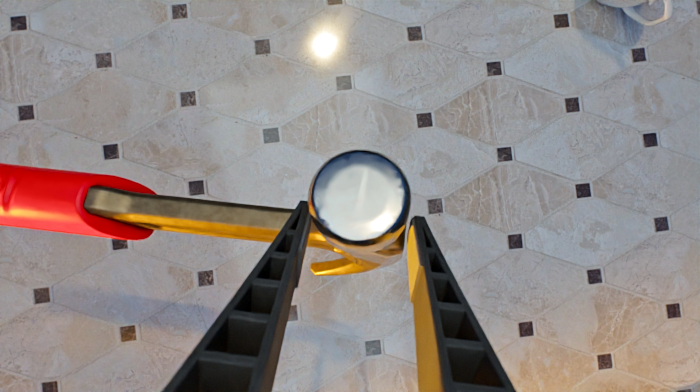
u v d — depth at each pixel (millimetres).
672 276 561
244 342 122
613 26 570
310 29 551
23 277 523
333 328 538
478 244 551
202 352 107
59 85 534
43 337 521
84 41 537
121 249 530
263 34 548
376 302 542
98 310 526
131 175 534
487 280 549
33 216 210
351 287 541
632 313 557
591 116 564
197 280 532
